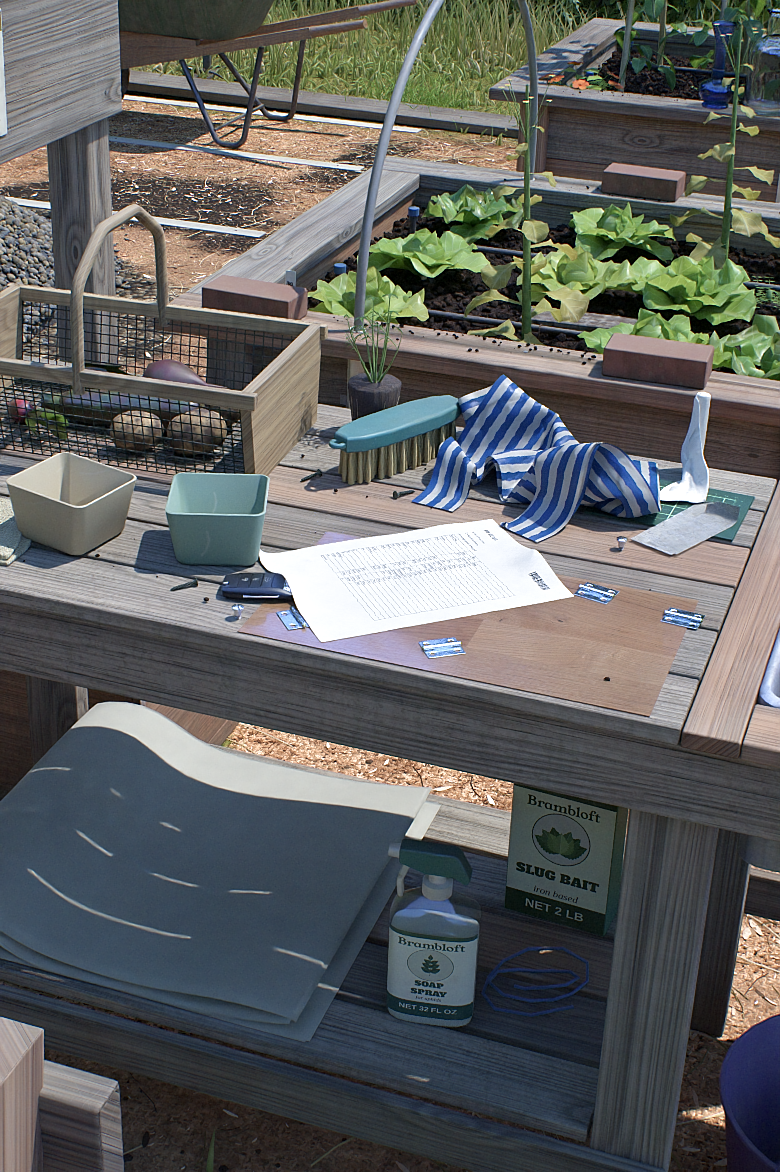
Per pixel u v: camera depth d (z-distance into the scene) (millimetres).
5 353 2374
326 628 1830
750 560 2008
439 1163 2315
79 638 1893
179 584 1910
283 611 1858
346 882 2321
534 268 3629
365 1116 2063
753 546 2067
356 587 1913
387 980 2124
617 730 1707
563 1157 1986
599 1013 2162
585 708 1711
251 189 6523
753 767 1682
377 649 1796
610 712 1705
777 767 1663
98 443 2243
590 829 2227
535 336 3736
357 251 4180
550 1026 2139
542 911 2315
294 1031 2113
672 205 4347
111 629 1872
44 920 2239
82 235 3373
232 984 2143
